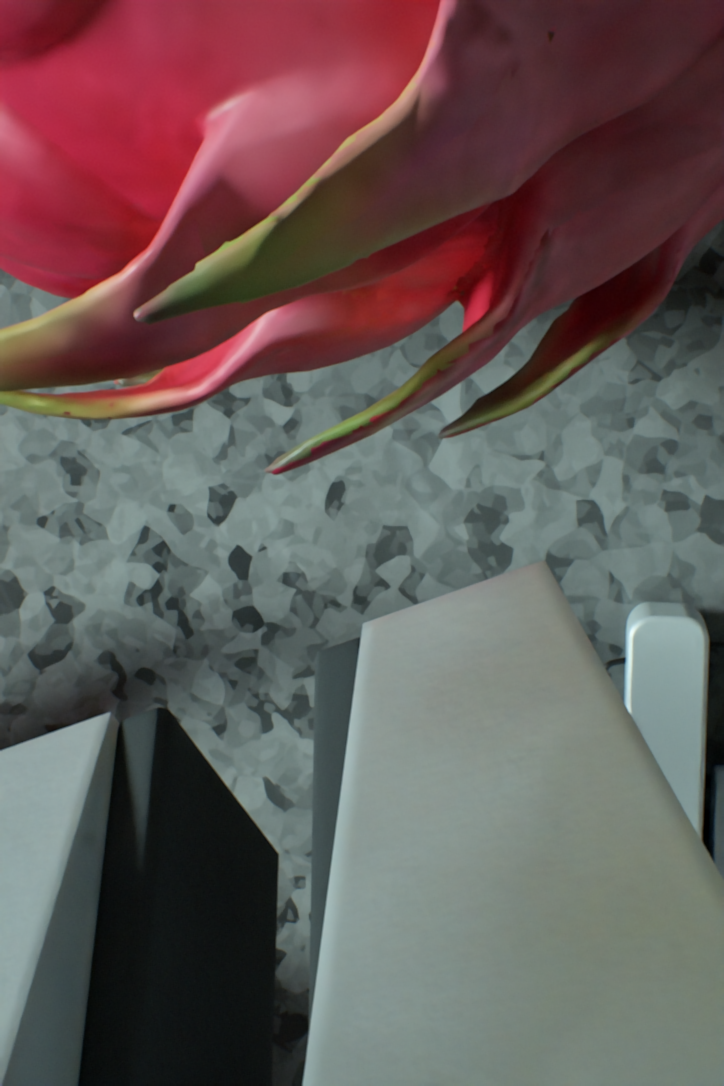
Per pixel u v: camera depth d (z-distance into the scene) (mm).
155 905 65
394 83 126
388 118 116
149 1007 62
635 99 129
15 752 72
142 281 128
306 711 213
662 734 195
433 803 59
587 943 51
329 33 124
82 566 213
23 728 217
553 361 164
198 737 215
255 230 116
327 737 66
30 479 213
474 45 117
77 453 212
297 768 214
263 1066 68
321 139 126
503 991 51
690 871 51
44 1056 59
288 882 216
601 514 207
